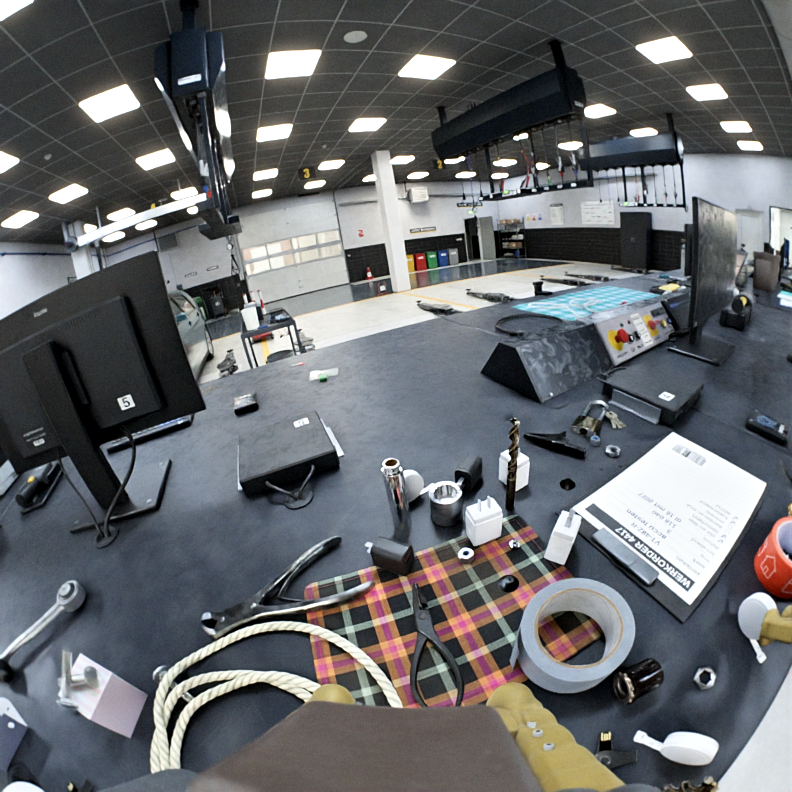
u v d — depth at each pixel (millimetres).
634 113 4101
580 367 736
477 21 2084
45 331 394
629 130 5146
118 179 4072
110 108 2046
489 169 4494
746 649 143
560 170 3301
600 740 141
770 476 314
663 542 308
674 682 160
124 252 9109
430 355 1042
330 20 1933
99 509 502
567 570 322
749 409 473
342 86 3499
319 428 647
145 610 317
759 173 4084
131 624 292
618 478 430
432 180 12524
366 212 12295
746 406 485
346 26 2084
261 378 1097
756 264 1430
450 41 2526
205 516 497
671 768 84
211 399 995
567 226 11331
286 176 8017
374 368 1012
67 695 126
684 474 392
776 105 1576
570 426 582
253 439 642
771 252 2425
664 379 591
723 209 573
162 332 521
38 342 392
